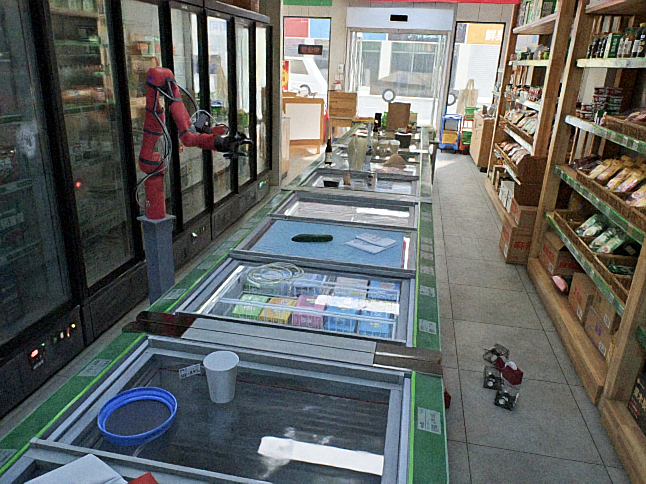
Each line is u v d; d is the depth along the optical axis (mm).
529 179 4309
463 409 2519
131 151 3040
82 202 2924
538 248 4192
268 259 2139
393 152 4679
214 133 2139
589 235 3305
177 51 3882
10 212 2408
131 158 3076
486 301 3684
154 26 3367
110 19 2777
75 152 2837
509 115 6569
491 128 7870
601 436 2375
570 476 2133
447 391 2531
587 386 2693
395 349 1492
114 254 3378
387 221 3182
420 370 1395
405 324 1700
